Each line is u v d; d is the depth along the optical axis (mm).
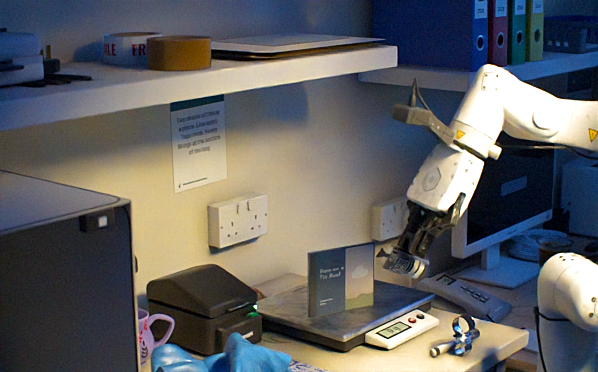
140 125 1956
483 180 2646
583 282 1562
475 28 2281
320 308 1954
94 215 1367
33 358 1646
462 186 1581
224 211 2116
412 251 1607
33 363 1648
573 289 1570
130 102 1534
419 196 1621
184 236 2087
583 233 3180
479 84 1604
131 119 1937
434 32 2336
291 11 2241
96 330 1521
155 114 1982
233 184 2176
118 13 1876
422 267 1641
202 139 2087
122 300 1468
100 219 1371
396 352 1885
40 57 1524
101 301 1500
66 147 1829
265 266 2291
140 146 1964
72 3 1793
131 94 1534
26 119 1395
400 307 2002
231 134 2151
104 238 1469
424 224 1606
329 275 1950
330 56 1881
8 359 1697
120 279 1462
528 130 1597
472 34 2275
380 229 2559
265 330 2000
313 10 2297
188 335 1884
